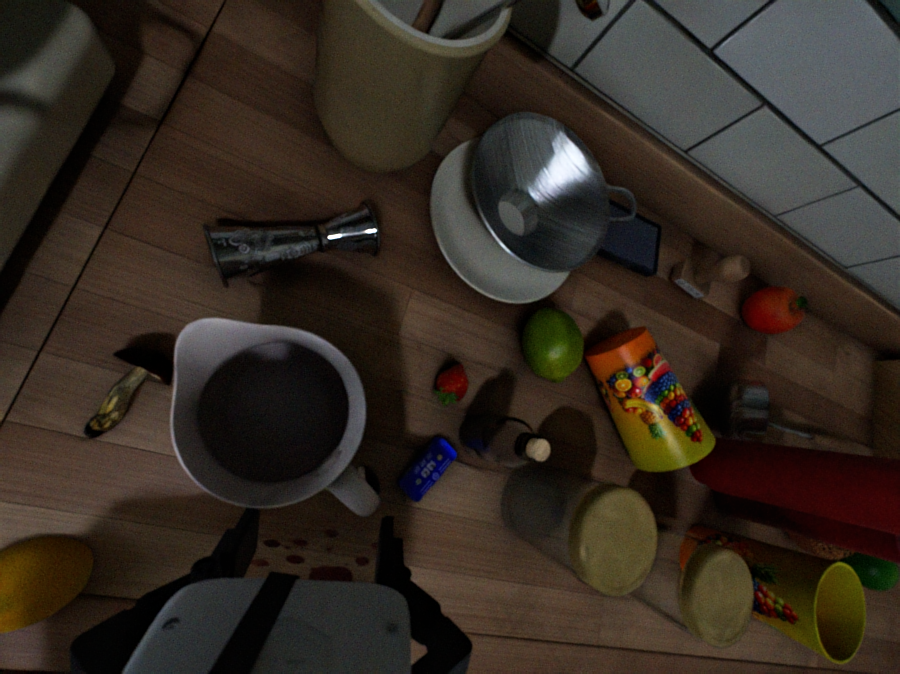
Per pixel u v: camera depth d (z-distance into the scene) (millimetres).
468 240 369
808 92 313
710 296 505
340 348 320
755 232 462
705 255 510
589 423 409
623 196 464
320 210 325
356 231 296
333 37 236
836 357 605
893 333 586
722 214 449
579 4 202
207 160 297
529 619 358
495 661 342
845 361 613
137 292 271
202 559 190
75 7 226
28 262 251
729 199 427
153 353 248
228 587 161
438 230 348
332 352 205
